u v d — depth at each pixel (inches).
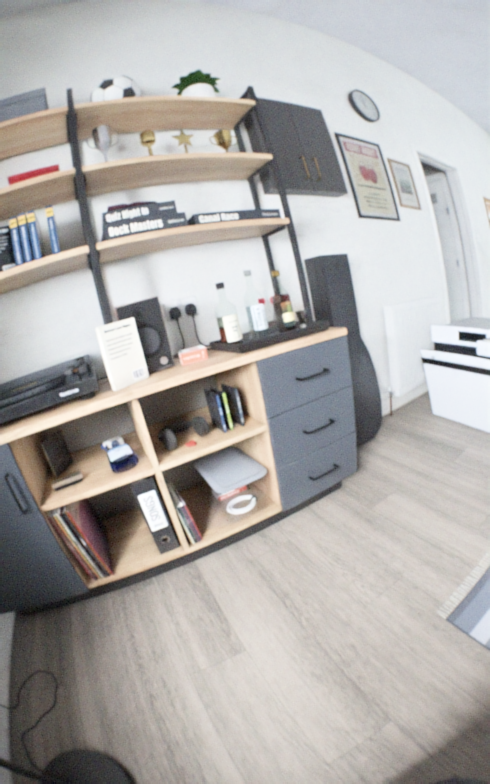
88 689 24.54
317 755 14.79
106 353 34.85
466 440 55.74
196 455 39.99
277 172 43.19
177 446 42.83
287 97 50.16
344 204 61.53
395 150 65.26
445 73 54.37
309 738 16.84
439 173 93.78
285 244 57.83
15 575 32.10
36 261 33.16
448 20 25.07
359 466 59.90
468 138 82.87
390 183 65.32
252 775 13.93
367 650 24.79
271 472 46.59
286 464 45.13
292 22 43.59
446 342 61.05
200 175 45.12
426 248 76.01
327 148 53.09
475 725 10.85
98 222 43.99
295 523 49.30
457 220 98.29
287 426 43.78
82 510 41.55
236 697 23.13
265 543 46.48
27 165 36.23
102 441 50.75
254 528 48.89
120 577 39.11
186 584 41.17
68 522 35.20
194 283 52.67
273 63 46.39
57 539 34.59
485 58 35.16
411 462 55.64
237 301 56.44
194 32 37.64
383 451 62.44
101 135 34.45
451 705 14.38
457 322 64.93
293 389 42.94
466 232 89.20
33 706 20.77
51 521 34.58
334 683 22.22
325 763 13.71
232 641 30.58
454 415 63.62
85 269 45.05
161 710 22.18
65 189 35.77
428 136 70.67
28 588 33.08
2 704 19.08
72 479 37.08
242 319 57.54
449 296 118.68
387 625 26.91
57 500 34.12
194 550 45.26
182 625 34.02
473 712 12.30
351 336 59.96
